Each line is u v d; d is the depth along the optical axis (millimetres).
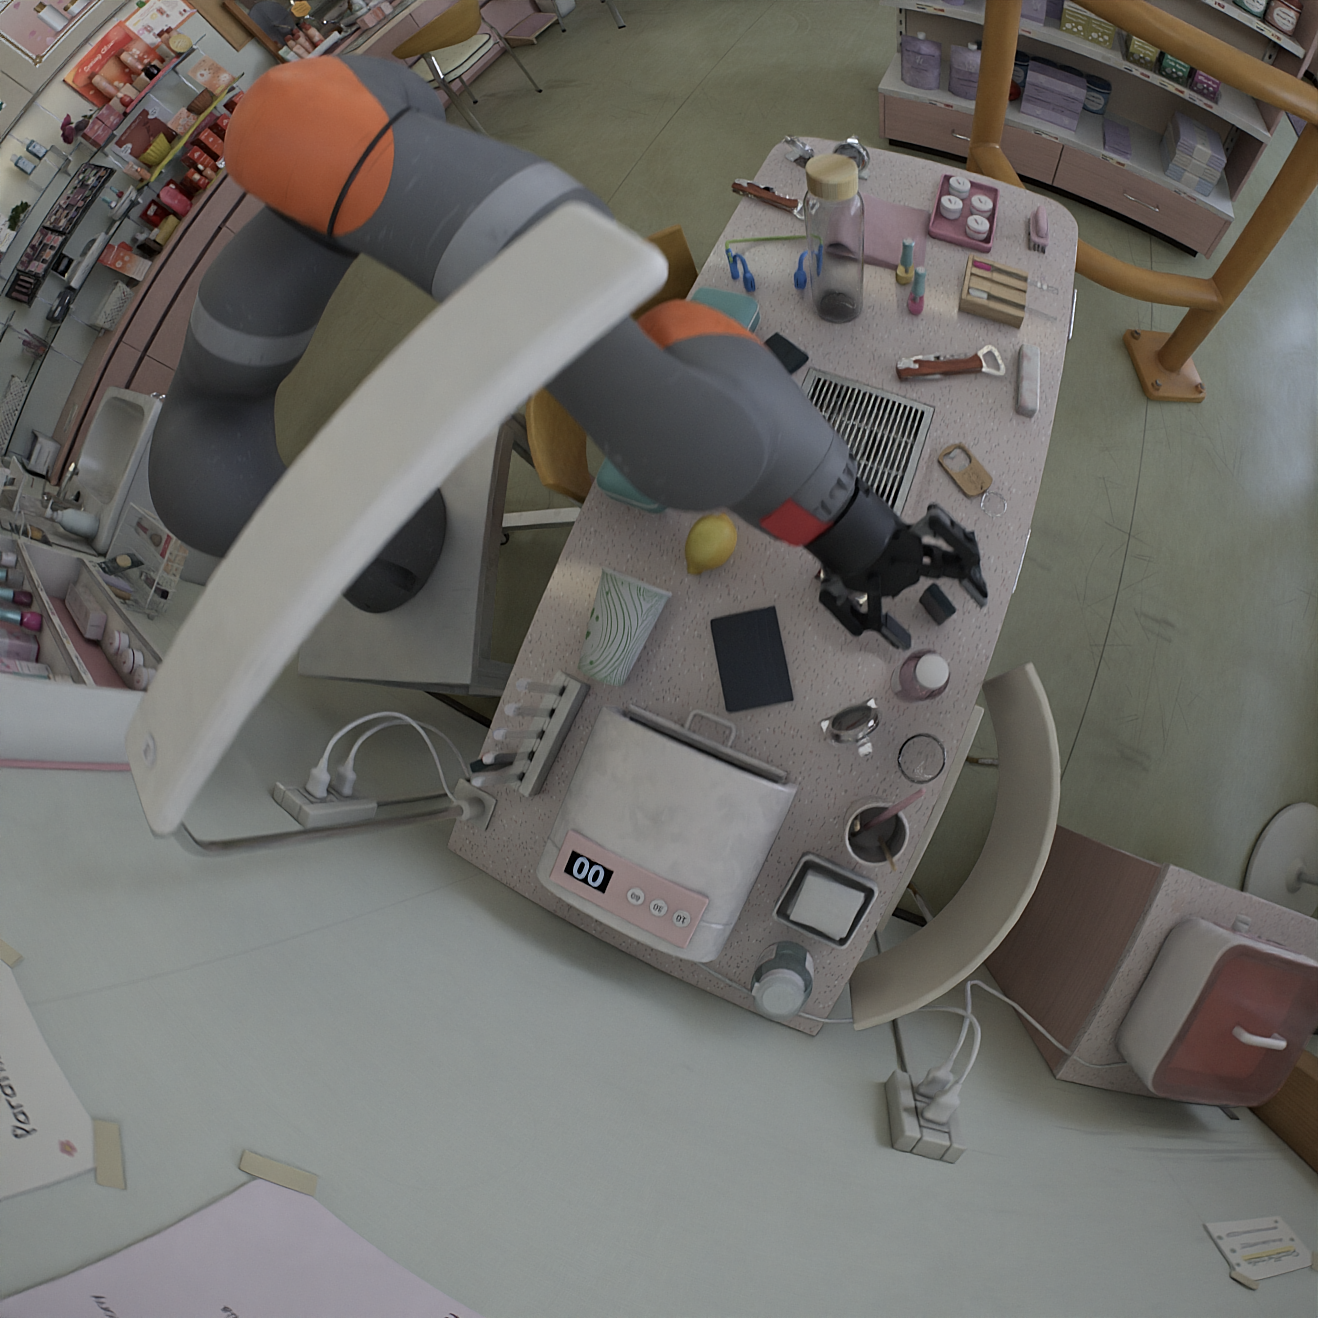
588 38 1999
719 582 660
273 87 202
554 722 649
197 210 1357
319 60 219
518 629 1531
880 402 691
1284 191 476
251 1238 119
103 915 249
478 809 666
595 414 359
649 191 1675
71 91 601
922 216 660
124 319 1320
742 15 1801
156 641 776
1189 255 1211
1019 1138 405
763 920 597
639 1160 305
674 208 1638
